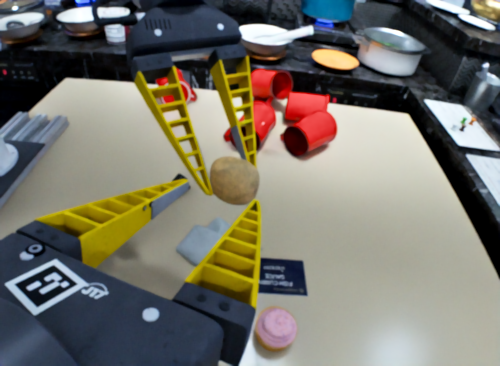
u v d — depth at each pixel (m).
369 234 0.607
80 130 0.788
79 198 0.617
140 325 0.100
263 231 0.593
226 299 0.128
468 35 0.938
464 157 0.775
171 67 0.268
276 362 0.422
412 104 1.038
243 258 0.160
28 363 0.072
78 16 1.227
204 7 0.278
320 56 1.169
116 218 0.175
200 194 0.652
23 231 0.145
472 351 0.439
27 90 1.245
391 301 0.502
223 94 0.301
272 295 0.498
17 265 0.114
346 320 0.474
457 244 0.602
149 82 1.160
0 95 1.270
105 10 1.107
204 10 0.278
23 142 0.680
